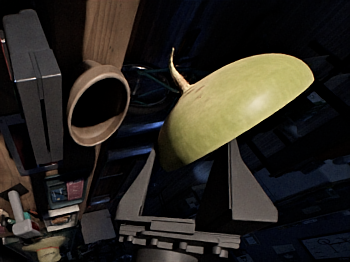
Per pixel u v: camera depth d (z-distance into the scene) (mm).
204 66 1064
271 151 2529
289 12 900
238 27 908
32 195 565
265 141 2189
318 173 2391
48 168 448
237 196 95
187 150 104
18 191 516
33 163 416
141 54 917
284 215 3191
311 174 2455
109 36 225
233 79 84
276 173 1180
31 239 830
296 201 2988
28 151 376
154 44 888
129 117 1295
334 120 915
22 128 319
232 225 100
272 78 76
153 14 777
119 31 223
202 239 98
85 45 228
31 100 125
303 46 1099
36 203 627
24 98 123
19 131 323
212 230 116
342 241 2609
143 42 868
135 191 127
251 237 3806
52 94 125
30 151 377
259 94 78
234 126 85
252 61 82
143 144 1490
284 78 74
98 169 1691
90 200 2317
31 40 127
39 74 115
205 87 94
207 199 128
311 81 76
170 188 2962
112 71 196
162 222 112
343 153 914
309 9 910
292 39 1039
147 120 1210
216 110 88
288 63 75
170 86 854
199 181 2986
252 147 1282
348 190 2457
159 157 131
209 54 1003
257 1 824
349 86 1577
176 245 114
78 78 227
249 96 79
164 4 755
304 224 2965
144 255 135
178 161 113
